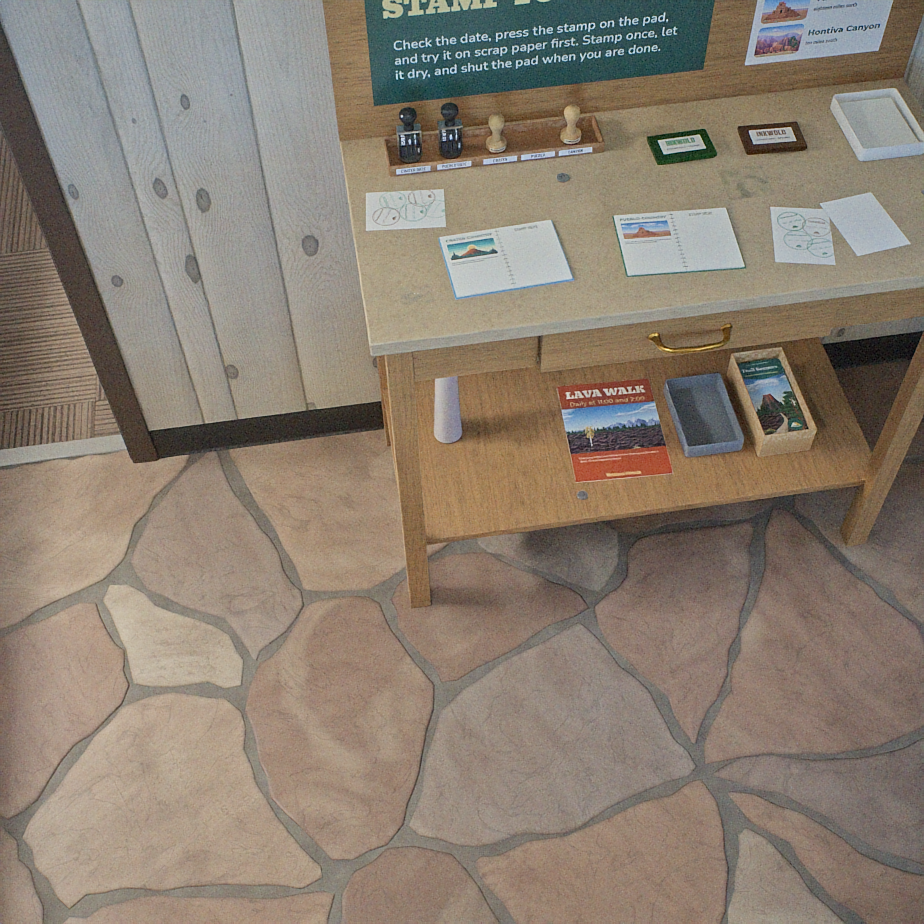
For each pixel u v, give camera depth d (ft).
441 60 7.043
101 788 8.018
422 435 8.844
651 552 9.044
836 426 8.813
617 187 7.083
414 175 7.187
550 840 7.743
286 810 7.900
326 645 8.629
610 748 8.112
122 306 8.355
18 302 10.780
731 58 7.341
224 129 7.331
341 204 7.930
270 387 9.247
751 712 8.247
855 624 8.640
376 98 7.183
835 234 6.802
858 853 7.651
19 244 11.239
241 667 8.538
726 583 8.868
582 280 6.624
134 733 8.251
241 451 9.707
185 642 8.668
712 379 9.022
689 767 8.019
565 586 8.883
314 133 7.453
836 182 7.068
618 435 8.802
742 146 7.284
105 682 8.489
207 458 9.672
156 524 9.294
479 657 8.545
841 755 8.057
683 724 8.205
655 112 7.500
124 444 9.768
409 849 7.727
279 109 7.276
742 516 9.224
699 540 9.100
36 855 7.755
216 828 7.837
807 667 8.443
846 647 8.531
